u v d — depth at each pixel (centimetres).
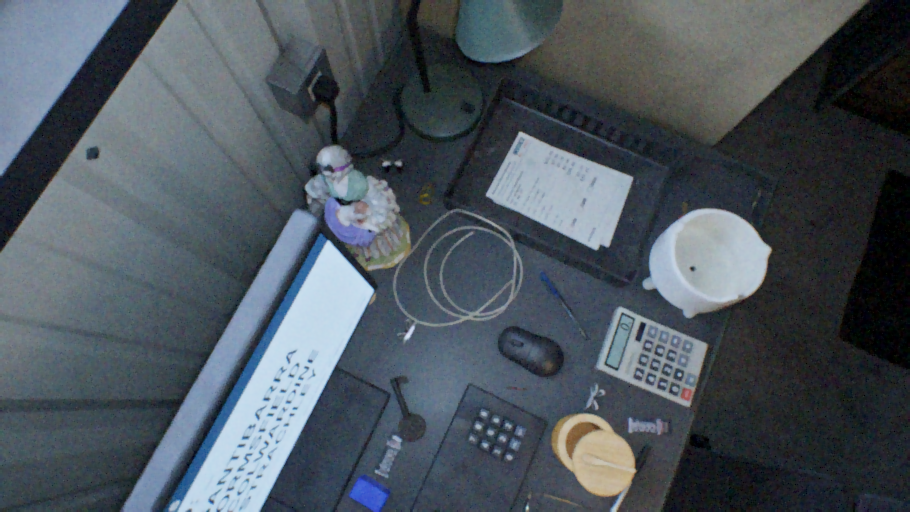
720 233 93.1
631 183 102.1
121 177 64.9
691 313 94.4
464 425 89.2
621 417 92.2
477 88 104.8
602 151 103.6
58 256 58.6
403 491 89.1
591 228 99.6
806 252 176.2
